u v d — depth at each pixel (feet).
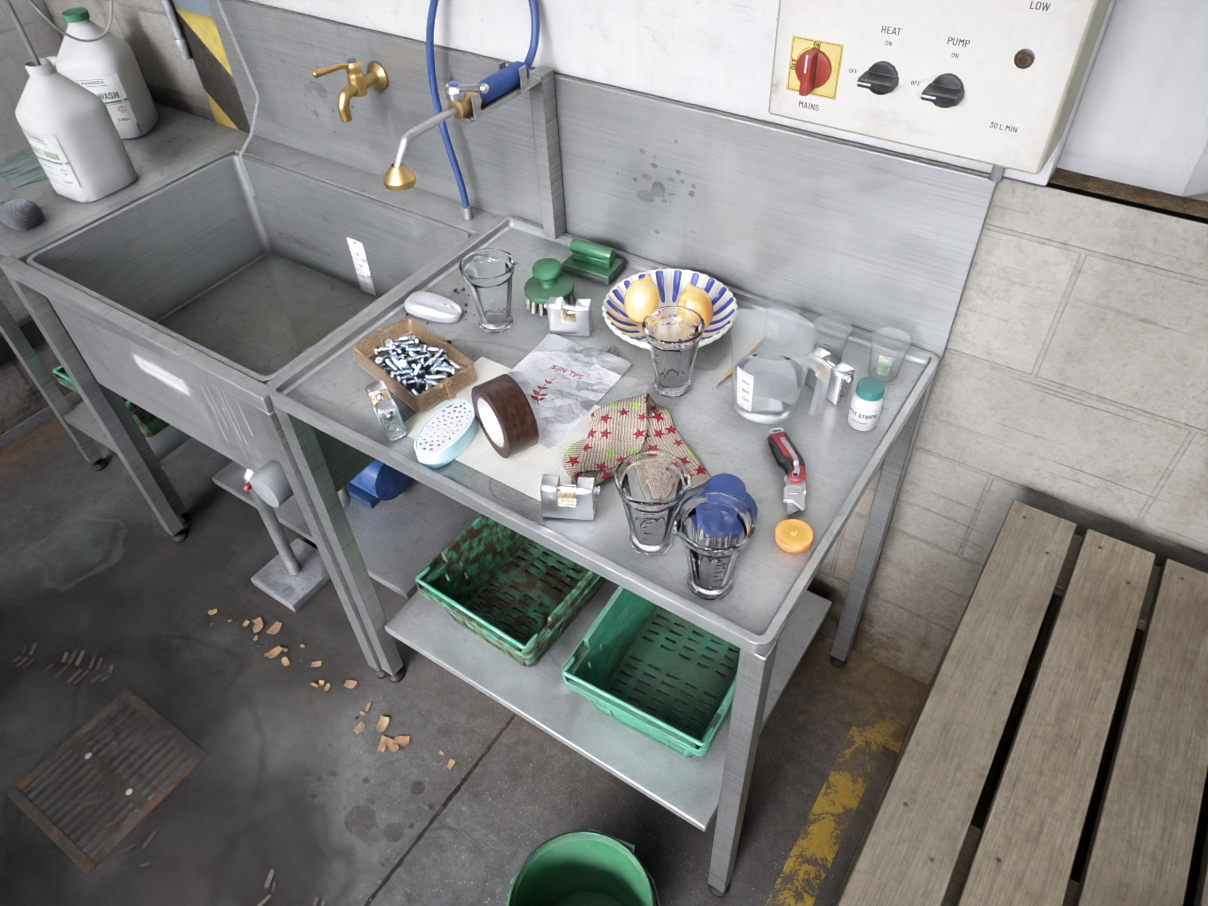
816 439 4.200
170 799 5.988
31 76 5.755
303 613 7.056
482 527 6.102
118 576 7.394
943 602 5.742
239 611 7.088
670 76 4.474
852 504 3.818
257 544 7.595
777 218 4.593
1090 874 3.238
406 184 4.150
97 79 6.562
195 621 7.034
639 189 4.999
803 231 4.552
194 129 6.993
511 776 6.015
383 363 4.659
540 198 5.318
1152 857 3.273
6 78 7.432
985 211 3.945
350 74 5.438
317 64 5.909
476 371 4.660
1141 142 3.635
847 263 4.521
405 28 5.303
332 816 5.862
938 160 3.961
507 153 5.415
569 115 4.955
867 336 4.676
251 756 6.191
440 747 6.186
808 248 4.599
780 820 5.732
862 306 4.631
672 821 5.754
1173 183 3.661
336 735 6.282
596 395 4.476
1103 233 3.754
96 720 6.432
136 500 8.028
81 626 7.041
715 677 5.662
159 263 6.455
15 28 7.351
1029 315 4.174
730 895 5.415
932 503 5.262
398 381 4.575
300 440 4.730
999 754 4.061
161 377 5.509
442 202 5.967
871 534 5.420
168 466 8.334
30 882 5.628
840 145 4.144
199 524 7.788
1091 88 3.617
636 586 3.579
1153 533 4.525
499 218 5.784
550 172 5.149
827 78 3.593
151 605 7.169
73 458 8.462
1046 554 4.300
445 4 5.014
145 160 6.627
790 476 3.946
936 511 5.283
